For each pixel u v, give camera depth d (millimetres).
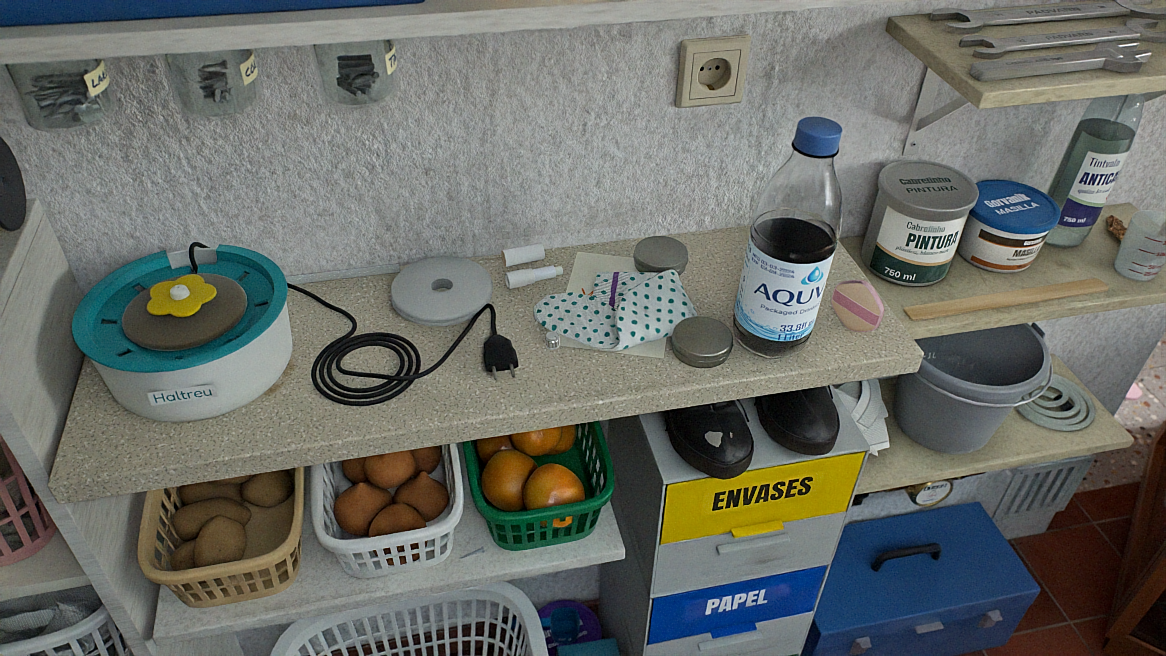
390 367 956
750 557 1209
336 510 1120
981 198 1167
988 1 1042
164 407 868
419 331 1001
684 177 1106
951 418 1269
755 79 1039
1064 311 1124
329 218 1031
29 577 979
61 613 1061
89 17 666
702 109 1049
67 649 1088
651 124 1047
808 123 837
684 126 1058
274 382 931
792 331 938
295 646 1423
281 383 934
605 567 1539
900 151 1156
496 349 957
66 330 948
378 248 1073
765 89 1051
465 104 978
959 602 1561
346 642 1493
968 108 1136
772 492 1121
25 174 920
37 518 975
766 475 1095
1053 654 1698
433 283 1046
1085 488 2005
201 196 978
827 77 1059
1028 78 904
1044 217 1135
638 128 1046
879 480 1288
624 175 1084
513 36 940
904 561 1623
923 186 1105
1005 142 1186
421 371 952
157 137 925
